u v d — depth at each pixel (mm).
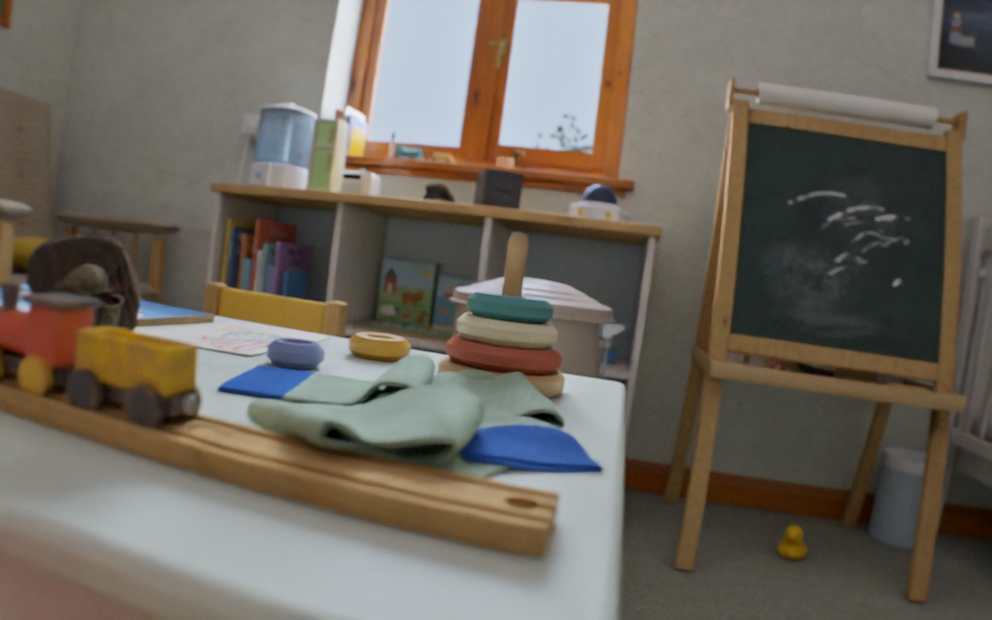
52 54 2150
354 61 2155
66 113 2258
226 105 2087
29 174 1973
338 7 1980
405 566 191
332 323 929
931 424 1246
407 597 172
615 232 1497
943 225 1298
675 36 1759
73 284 388
